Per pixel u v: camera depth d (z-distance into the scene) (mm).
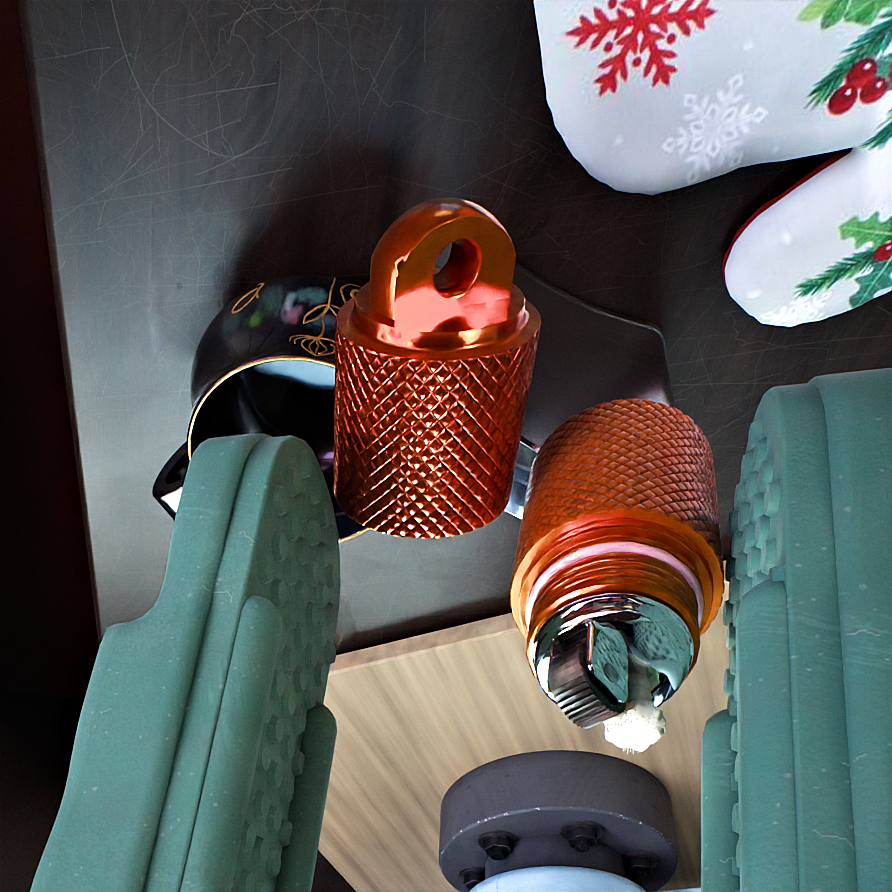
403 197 323
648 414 100
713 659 478
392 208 327
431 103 298
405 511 100
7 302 671
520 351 89
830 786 59
